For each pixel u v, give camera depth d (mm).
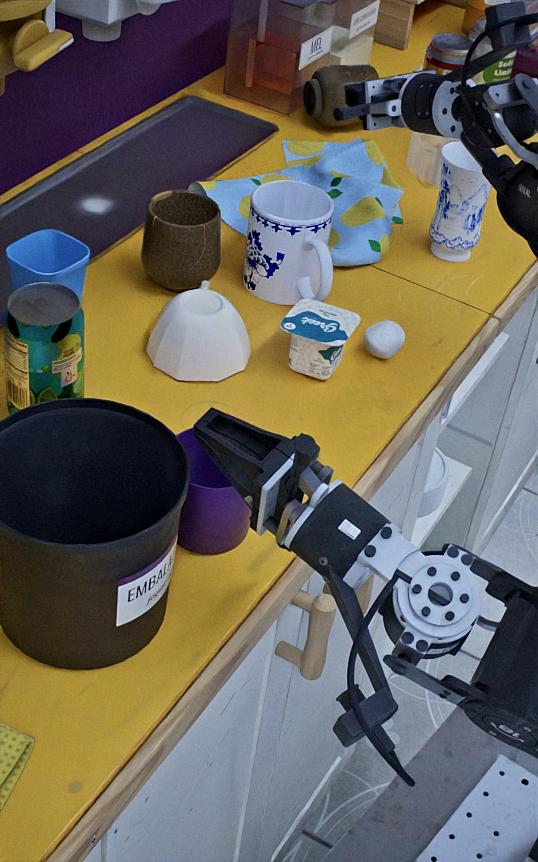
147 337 1119
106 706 799
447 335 1175
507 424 1786
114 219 1270
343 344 1096
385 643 1892
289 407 1063
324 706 1426
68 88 1354
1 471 812
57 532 891
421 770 1285
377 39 1733
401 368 1125
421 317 1194
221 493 868
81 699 801
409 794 1260
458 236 1254
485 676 721
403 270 1257
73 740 775
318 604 1011
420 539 1720
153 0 1078
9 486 829
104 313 1141
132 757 772
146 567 766
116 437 839
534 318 1661
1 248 1205
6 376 983
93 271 1193
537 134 1556
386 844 1211
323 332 1065
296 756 1404
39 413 819
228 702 1035
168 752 803
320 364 1079
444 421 1518
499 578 750
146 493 854
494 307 1225
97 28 1141
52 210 1271
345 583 745
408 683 1969
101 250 1203
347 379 1103
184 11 1505
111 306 1151
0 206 1248
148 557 761
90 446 847
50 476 855
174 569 901
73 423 833
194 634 855
